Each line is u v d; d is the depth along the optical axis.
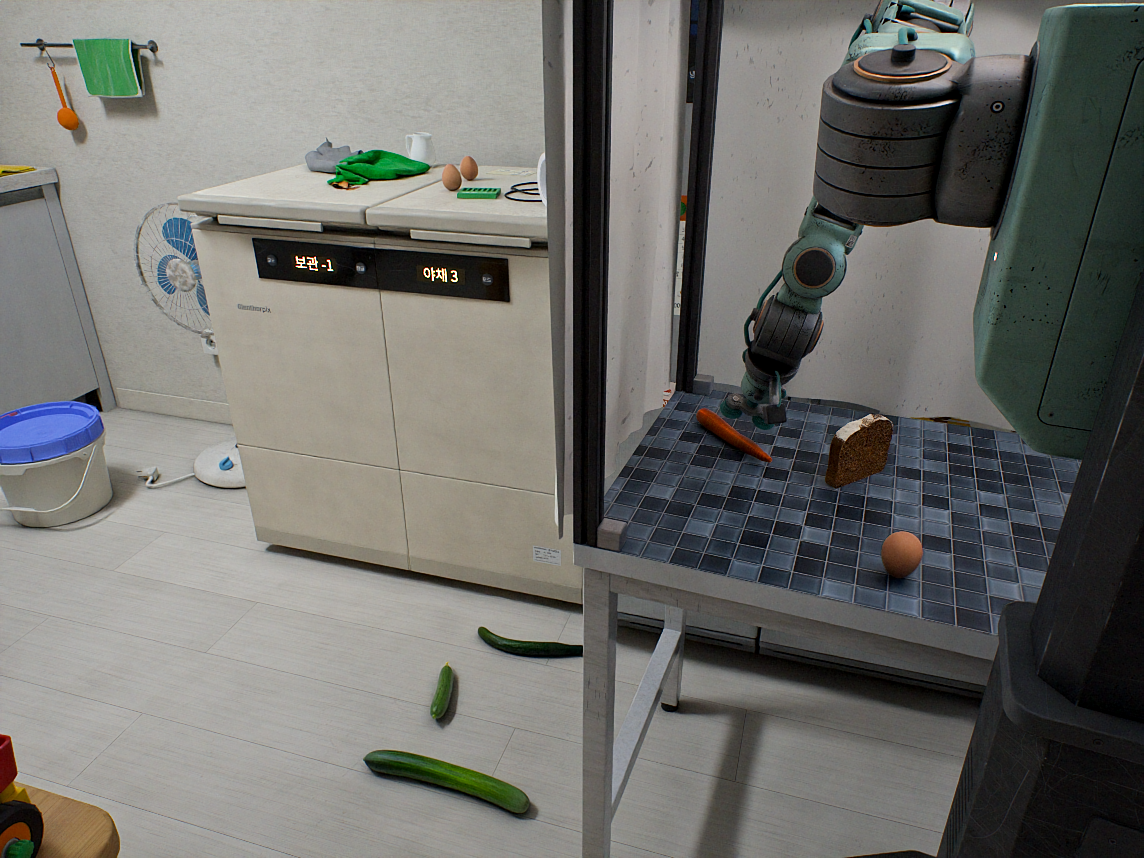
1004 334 0.532
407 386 1.848
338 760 1.602
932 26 0.783
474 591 2.074
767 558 0.972
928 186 0.583
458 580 2.115
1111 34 0.449
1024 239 0.505
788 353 1.000
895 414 1.324
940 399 1.304
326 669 1.826
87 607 2.023
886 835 1.454
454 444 1.878
